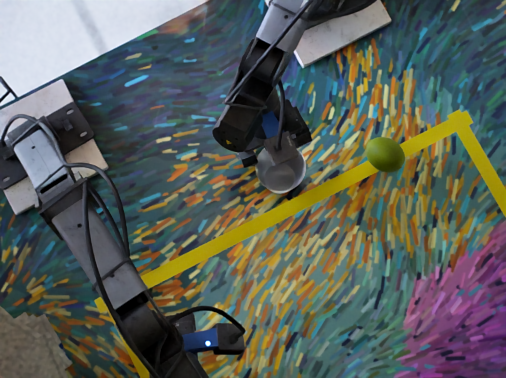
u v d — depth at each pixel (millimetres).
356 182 2232
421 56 2268
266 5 2284
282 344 2187
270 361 2182
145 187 2231
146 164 2238
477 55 2268
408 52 2270
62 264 2210
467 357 2182
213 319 2194
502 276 2205
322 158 2239
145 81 2262
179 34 2276
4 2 3135
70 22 3126
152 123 2250
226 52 2270
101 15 3129
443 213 2223
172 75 2264
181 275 2206
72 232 1783
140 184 2232
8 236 2218
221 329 1842
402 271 2206
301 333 2190
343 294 2200
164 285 2204
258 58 1891
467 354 2183
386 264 2208
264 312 2196
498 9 2282
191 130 2248
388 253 2212
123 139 2245
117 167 2237
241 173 2235
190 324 1909
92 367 2181
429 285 2202
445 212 2223
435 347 2185
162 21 3126
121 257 1764
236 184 2232
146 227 2220
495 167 2236
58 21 3127
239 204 2226
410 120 2250
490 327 2190
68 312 2197
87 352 2185
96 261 1766
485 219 2221
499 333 2189
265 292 2201
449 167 2236
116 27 3124
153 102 2256
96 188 2231
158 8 3131
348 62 2267
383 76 2263
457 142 2243
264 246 2214
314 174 2234
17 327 2168
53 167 1960
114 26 3124
